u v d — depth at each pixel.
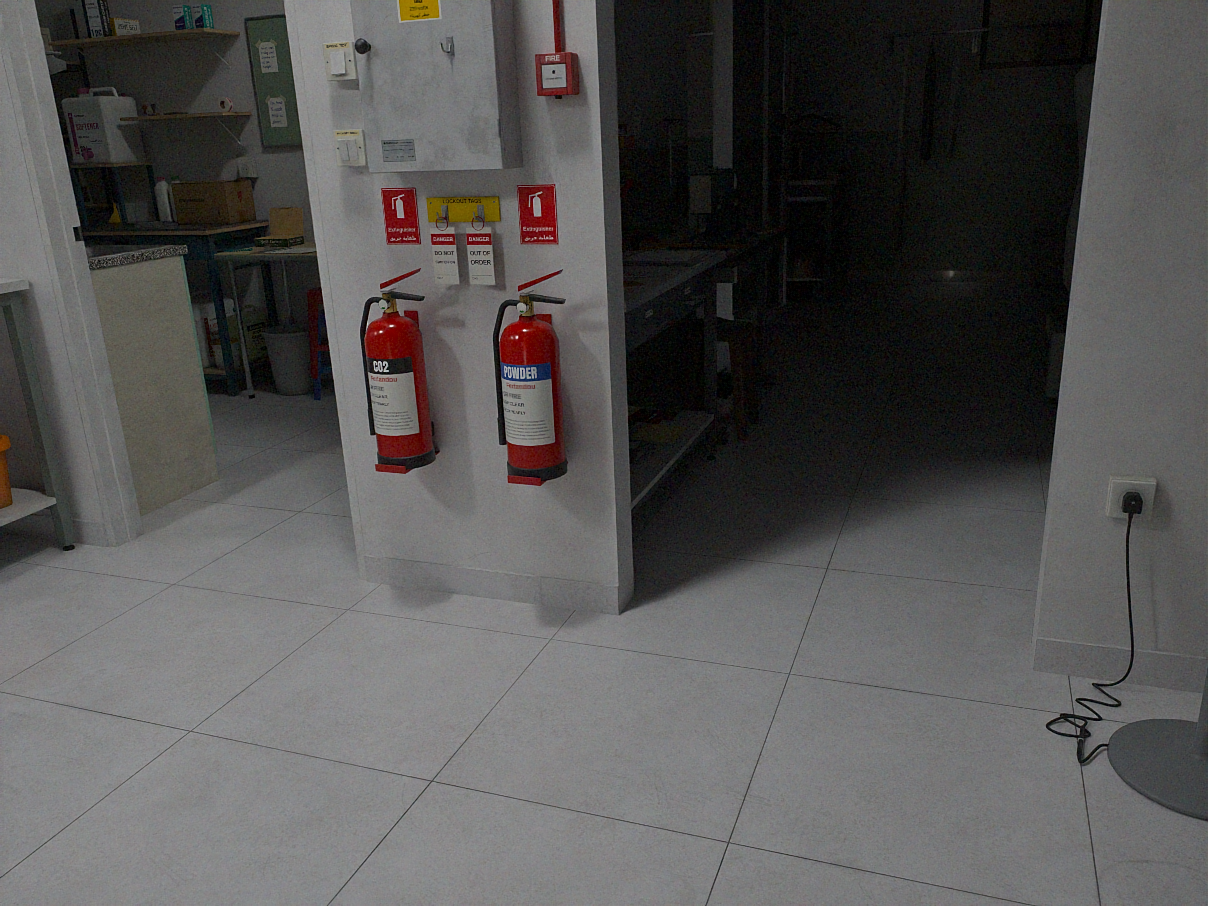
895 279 7.937
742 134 6.238
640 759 2.052
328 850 1.827
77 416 3.137
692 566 2.944
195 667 2.490
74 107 5.145
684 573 2.900
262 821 1.912
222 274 5.498
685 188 4.729
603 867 1.756
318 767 2.071
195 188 5.064
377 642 2.576
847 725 2.138
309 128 2.530
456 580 2.815
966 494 3.414
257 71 5.008
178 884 1.758
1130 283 2.002
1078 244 2.062
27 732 2.240
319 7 2.416
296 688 2.374
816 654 2.429
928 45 7.341
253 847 1.843
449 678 2.390
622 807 1.909
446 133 2.287
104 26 5.067
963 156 7.495
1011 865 1.721
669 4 4.661
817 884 1.696
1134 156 1.930
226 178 5.290
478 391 2.604
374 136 2.353
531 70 2.285
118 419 3.233
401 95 2.296
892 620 2.578
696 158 8.183
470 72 2.222
